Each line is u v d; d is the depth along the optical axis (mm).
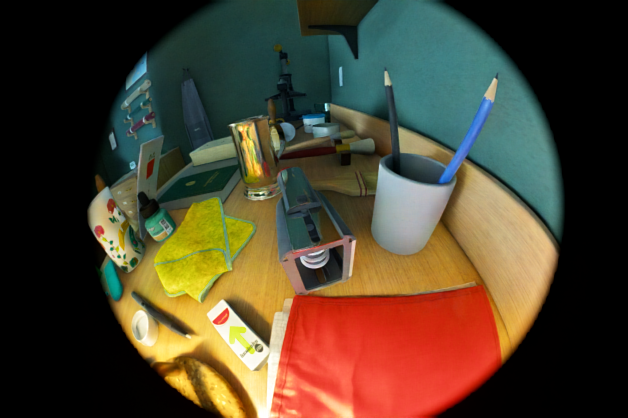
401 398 54
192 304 117
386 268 150
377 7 206
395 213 132
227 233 198
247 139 207
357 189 245
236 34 762
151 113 911
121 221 122
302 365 82
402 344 89
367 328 104
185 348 78
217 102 1125
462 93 136
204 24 576
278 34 842
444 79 156
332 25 363
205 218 223
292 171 166
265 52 932
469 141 77
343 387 68
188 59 774
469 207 141
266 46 898
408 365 74
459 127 162
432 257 153
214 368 72
